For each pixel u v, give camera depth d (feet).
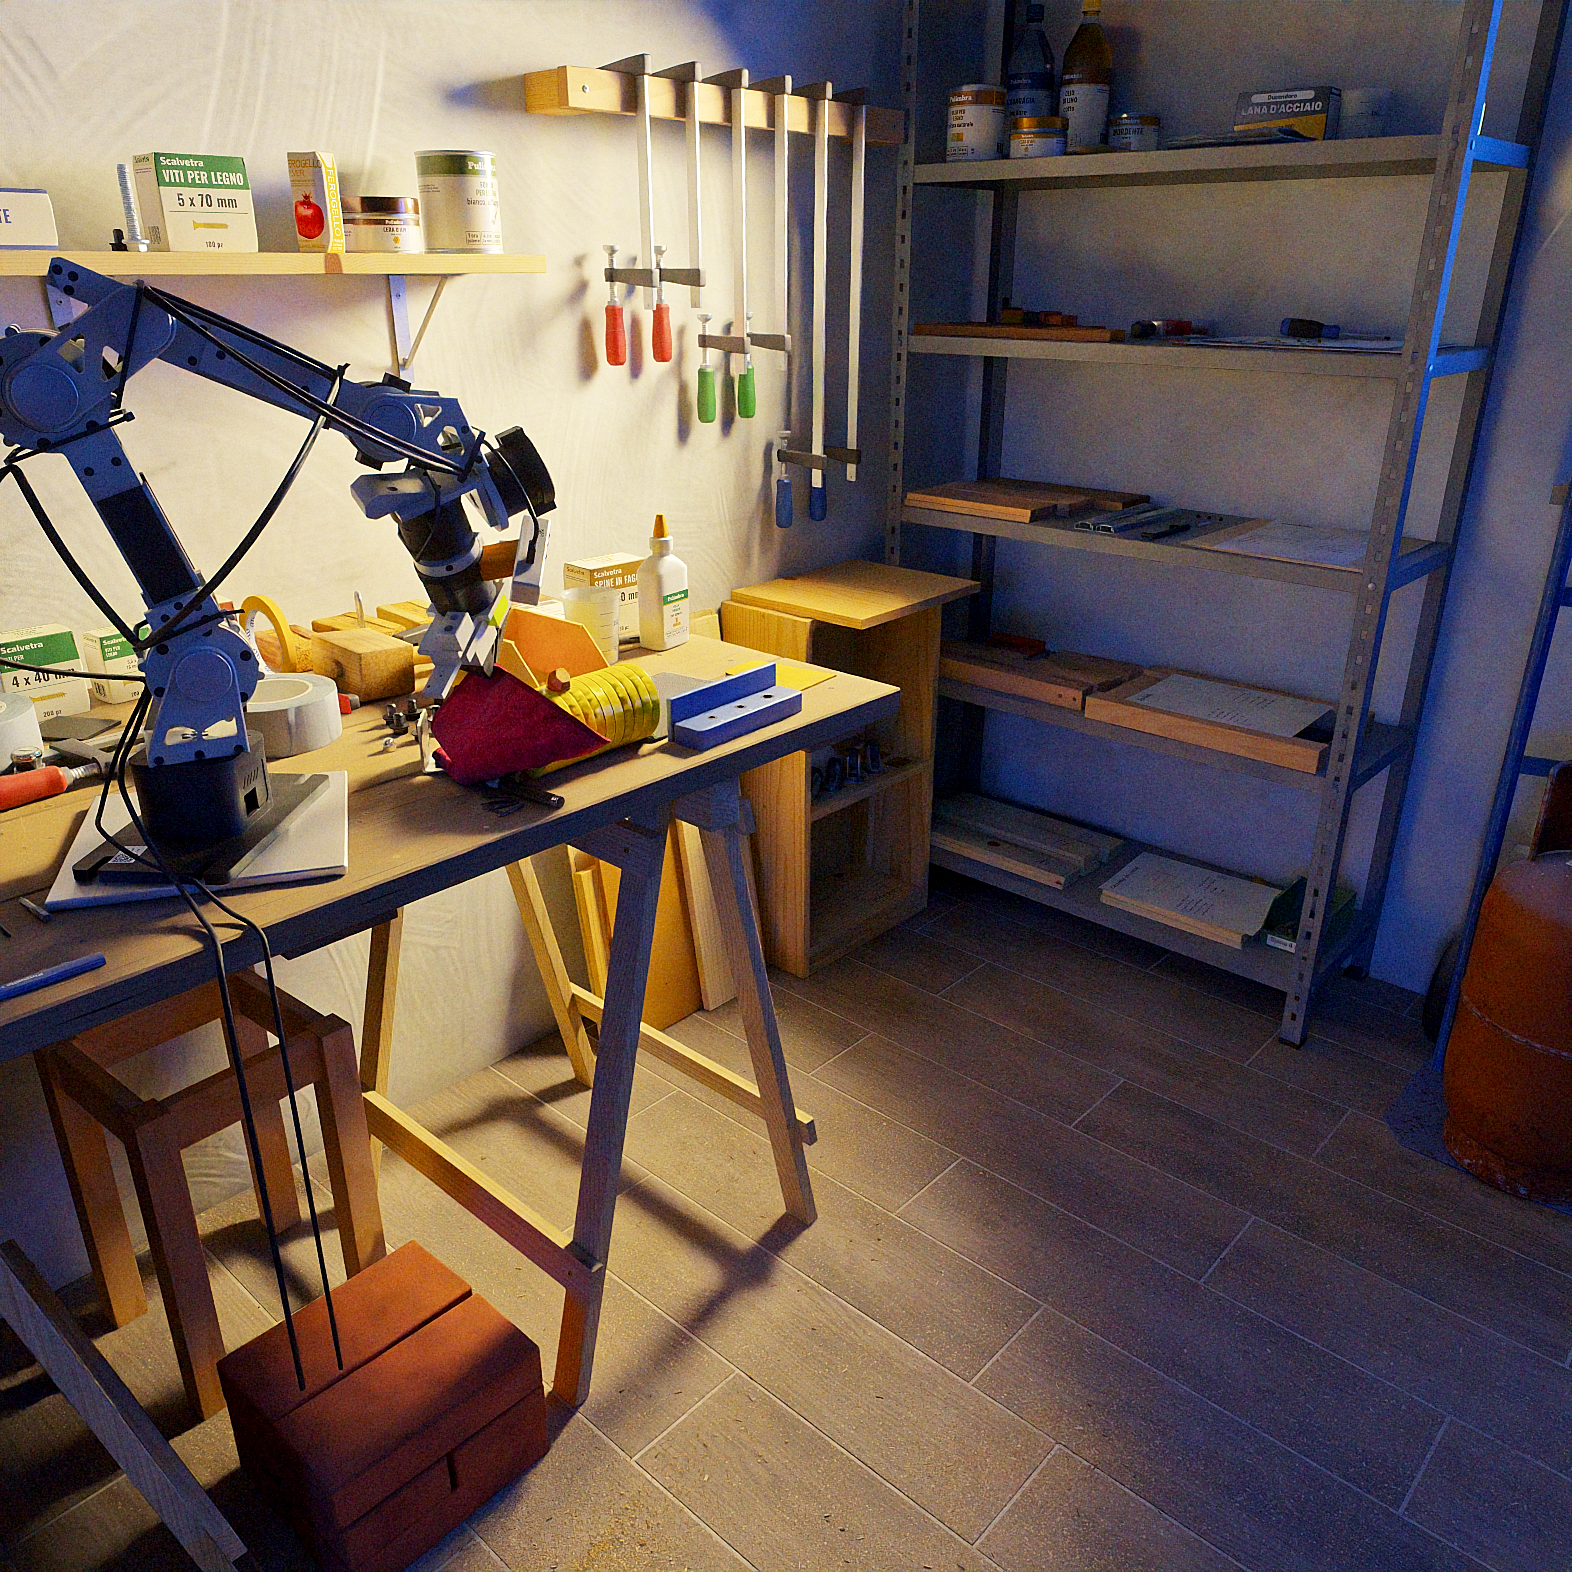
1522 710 6.190
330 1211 5.983
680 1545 4.427
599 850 4.553
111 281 2.945
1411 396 5.862
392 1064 6.569
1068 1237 5.831
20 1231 5.340
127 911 3.192
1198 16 7.049
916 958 8.170
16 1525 4.493
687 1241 5.803
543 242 5.960
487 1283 5.563
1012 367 8.446
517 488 3.551
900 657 8.260
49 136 4.396
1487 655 6.994
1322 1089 6.879
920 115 7.647
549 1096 6.812
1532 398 6.500
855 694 4.807
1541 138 6.160
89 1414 3.400
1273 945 7.432
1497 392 6.595
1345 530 7.198
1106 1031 7.396
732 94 6.147
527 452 3.544
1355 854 7.815
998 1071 7.028
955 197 8.089
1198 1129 6.559
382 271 4.845
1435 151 5.529
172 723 3.539
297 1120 3.240
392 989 5.703
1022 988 7.833
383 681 4.693
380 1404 4.320
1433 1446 4.806
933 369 8.384
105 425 3.035
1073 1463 4.732
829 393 7.702
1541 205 6.240
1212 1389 5.044
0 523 4.591
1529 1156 5.920
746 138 6.702
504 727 3.857
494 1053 7.077
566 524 6.491
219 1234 5.835
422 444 3.363
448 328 5.713
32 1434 4.842
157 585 3.196
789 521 7.538
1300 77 6.794
